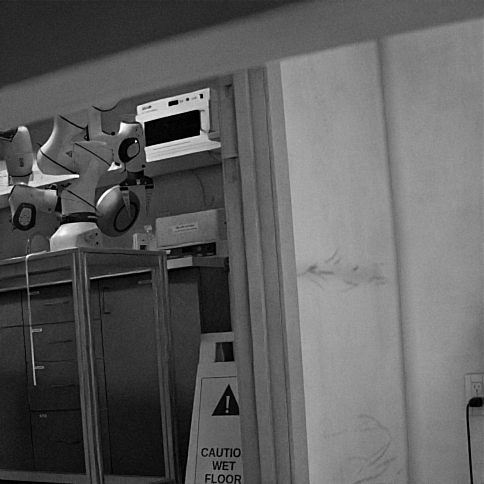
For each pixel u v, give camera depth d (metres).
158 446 3.569
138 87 0.342
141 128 3.382
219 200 4.001
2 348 4.012
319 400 2.342
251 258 2.213
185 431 3.490
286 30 0.285
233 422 2.522
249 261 2.217
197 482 2.563
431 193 2.668
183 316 3.449
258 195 2.202
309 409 2.301
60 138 3.086
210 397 2.576
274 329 2.210
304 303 2.292
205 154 3.748
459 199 2.621
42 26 0.321
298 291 2.270
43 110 0.365
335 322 2.420
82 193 3.134
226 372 2.557
